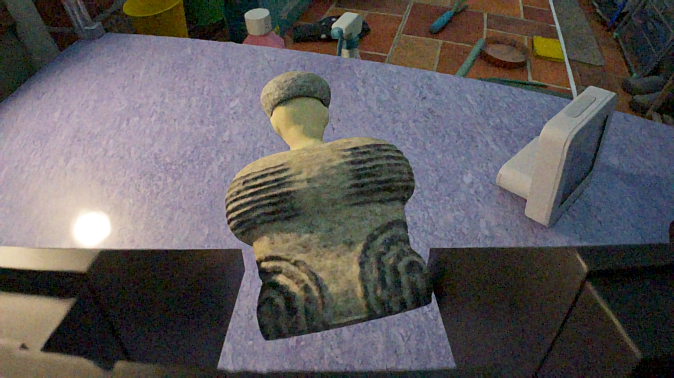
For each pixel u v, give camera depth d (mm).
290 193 134
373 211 137
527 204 248
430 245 250
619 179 280
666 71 1620
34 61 694
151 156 314
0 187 300
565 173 217
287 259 130
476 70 838
